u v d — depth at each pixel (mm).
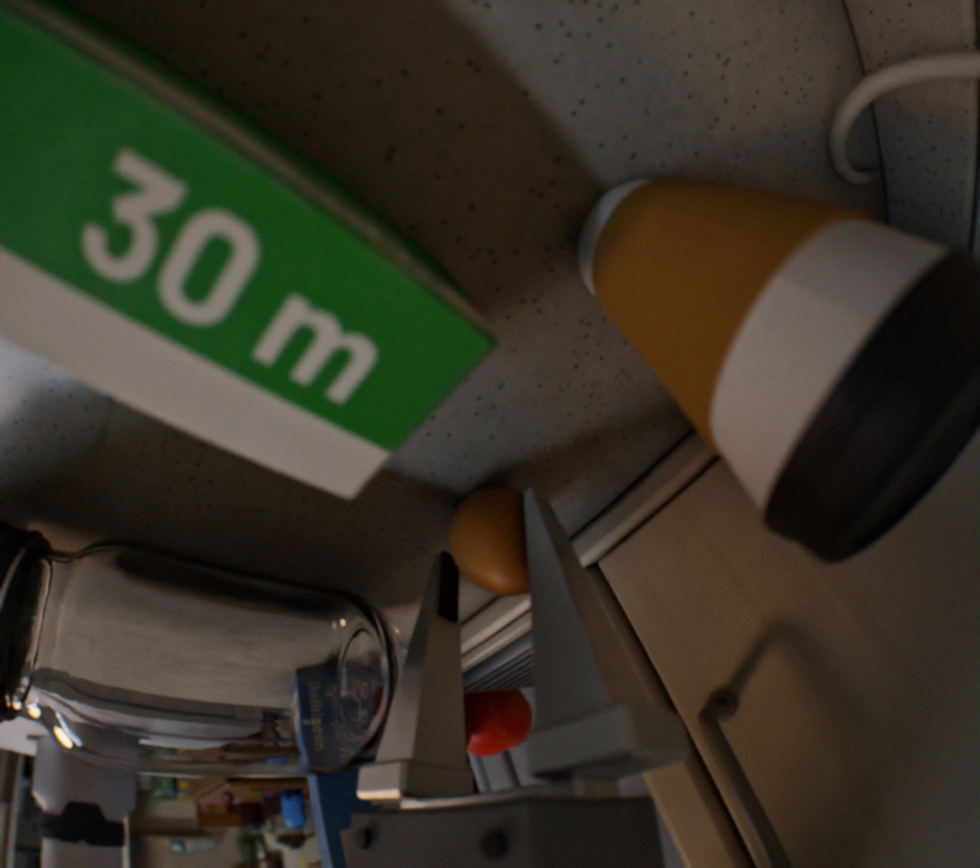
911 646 93
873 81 55
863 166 118
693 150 104
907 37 57
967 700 69
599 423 177
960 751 63
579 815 62
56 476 109
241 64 62
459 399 146
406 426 83
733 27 76
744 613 148
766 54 83
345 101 76
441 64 75
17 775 1592
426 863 63
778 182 118
